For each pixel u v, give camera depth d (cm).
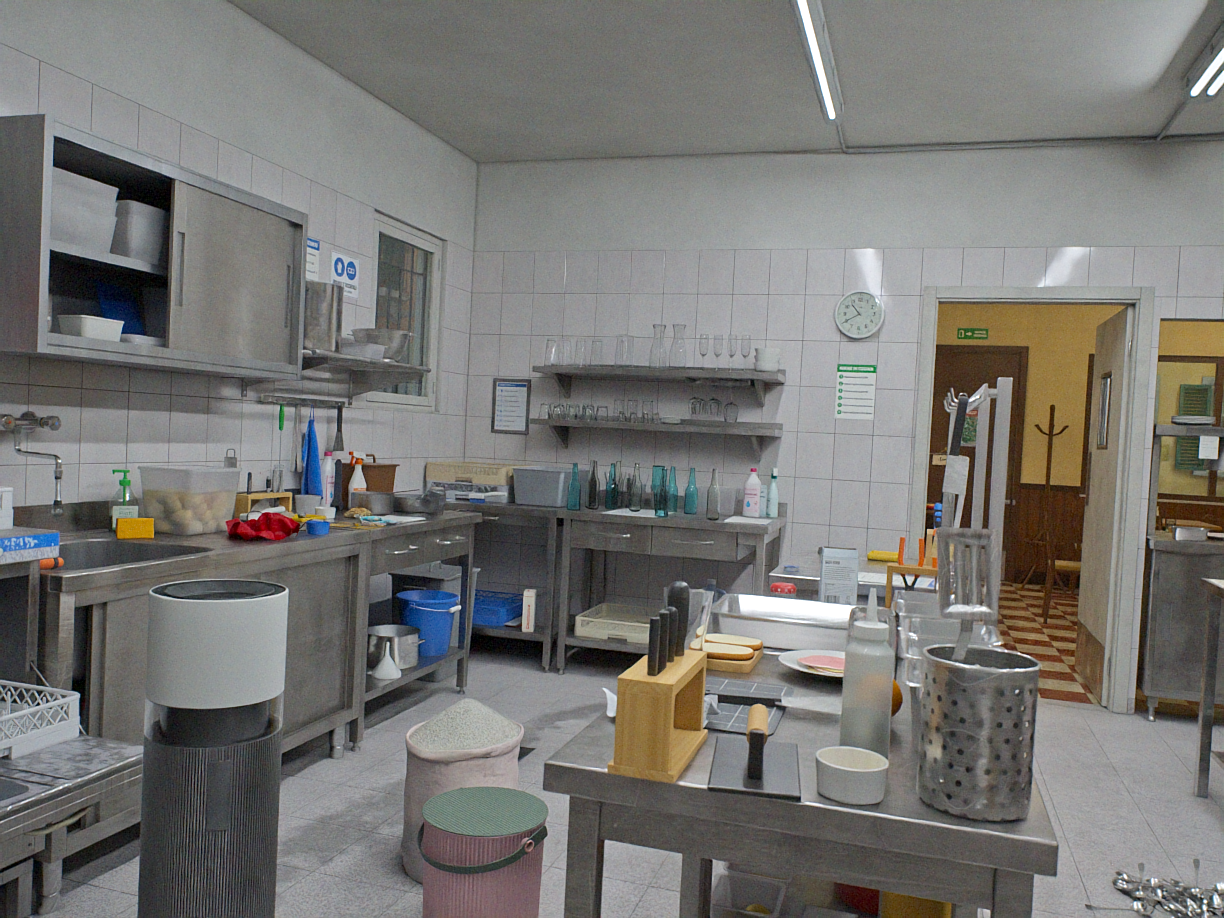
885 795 117.1
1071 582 933.8
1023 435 969.0
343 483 463.2
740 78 435.7
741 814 115.7
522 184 589.0
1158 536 497.6
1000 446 183.7
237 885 175.0
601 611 563.9
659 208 563.5
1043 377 962.9
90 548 312.2
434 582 482.6
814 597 306.1
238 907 175.0
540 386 587.2
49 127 267.0
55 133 269.1
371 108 482.6
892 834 110.5
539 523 517.3
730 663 175.1
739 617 197.7
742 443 550.7
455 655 456.5
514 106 489.2
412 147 522.4
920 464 520.5
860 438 531.3
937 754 113.1
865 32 380.5
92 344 285.1
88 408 329.2
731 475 552.8
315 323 394.9
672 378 554.0
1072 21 361.7
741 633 198.0
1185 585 474.8
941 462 990.3
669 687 117.4
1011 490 972.7
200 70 369.8
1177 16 353.3
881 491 528.3
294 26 402.9
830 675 168.6
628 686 118.9
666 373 532.1
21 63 297.8
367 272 487.6
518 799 250.5
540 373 587.1
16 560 226.7
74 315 291.1
